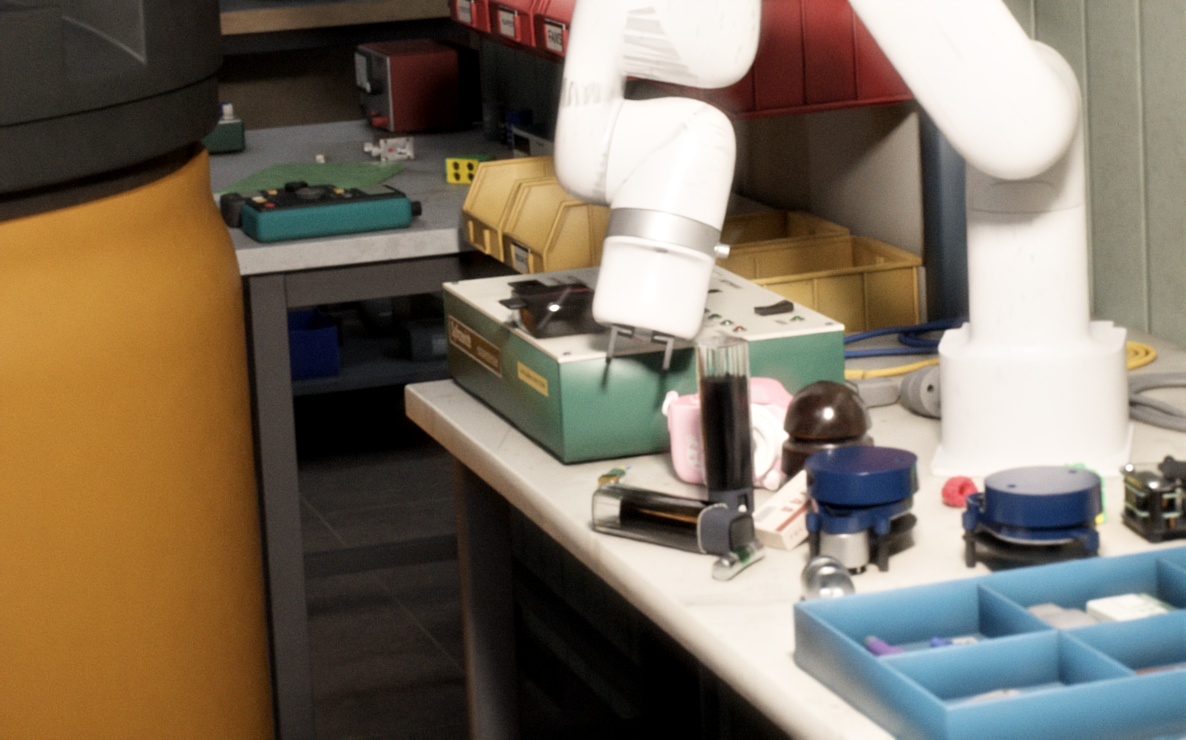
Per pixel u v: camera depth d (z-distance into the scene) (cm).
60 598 259.5
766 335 221.4
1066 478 185.4
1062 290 210.1
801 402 200.2
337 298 350.7
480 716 248.2
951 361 211.8
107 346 262.5
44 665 258.7
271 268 345.5
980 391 209.9
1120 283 258.0
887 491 189.6
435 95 428.2
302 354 576.2
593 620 417.9
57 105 256.9
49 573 258.5
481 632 247.3
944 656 162.8
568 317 226.0
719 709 369.8
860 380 232.2
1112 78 255.9
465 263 354.5
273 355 348.8
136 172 272.2
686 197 213.0
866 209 284.4
